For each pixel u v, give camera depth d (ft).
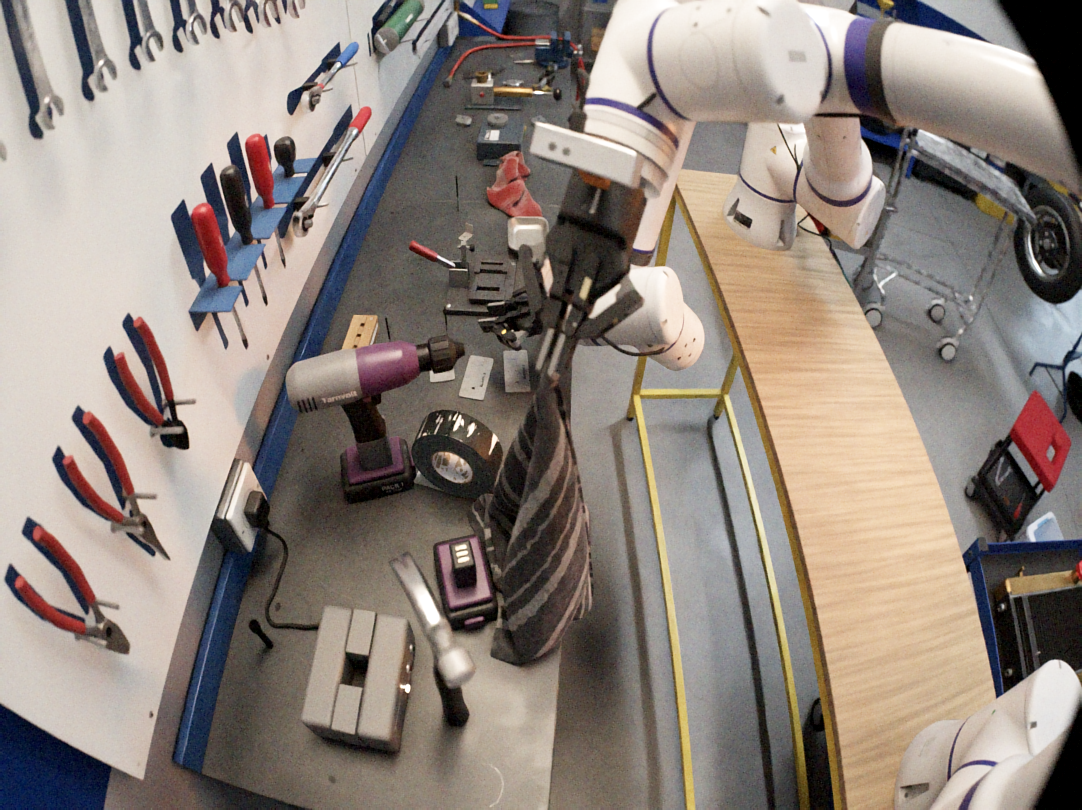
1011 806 0.815
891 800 1.858
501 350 3.563
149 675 1.805
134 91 1.451
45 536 1.218
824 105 1.323
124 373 1.579
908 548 2.588
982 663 2.129
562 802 4.651
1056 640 2.154
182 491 2.079
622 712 5.103
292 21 2.466
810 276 3.870
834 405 3.168
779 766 4.617
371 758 2.266
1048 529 4.654
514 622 2.376
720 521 6.202
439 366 2.535
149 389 1.822
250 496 2.532
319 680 2.224
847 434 3.042
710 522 6.202
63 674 1.321
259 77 2.276
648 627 5.573
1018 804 0.784
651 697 5.165
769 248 4.027
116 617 1.631
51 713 1.236
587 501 6.422
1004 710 1.358
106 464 1.593
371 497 2.980
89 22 1.076
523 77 6.072
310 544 2.859
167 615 1.958
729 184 4.574
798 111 1.138
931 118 1.022
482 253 4.111
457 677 1.446
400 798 2.167
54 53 1.031
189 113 1.804
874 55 1.074
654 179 1.558
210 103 1.931
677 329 2.649
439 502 2.983
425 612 1.526
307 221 2.759
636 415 6.534
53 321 1.285
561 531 2.057
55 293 1.278
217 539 2.551
